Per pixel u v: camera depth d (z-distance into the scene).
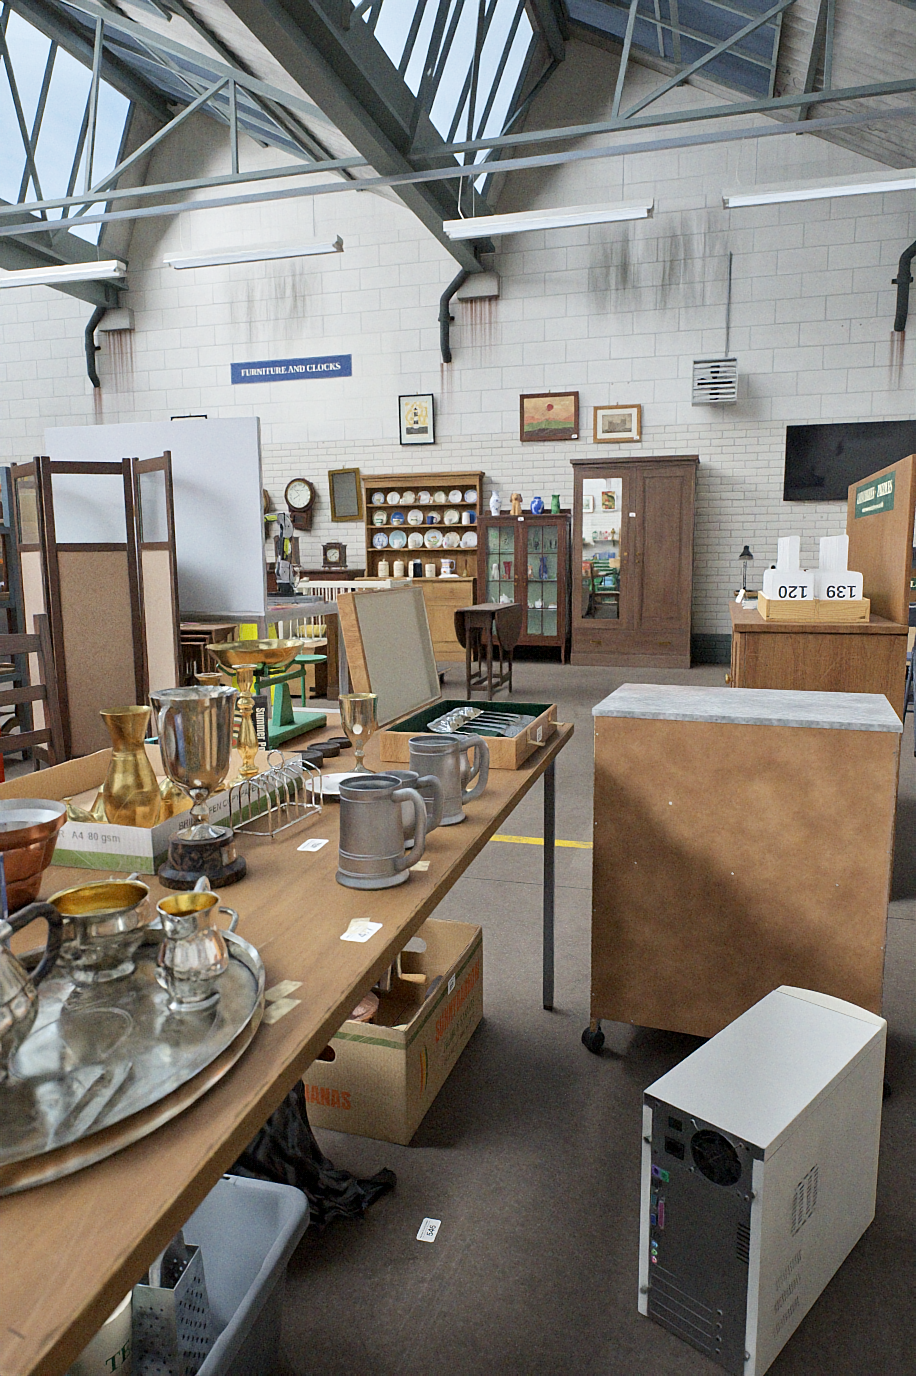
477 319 9.449
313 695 7.131
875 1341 1.297
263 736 1.745
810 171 8.402
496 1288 1.396
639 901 1.944
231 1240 1.287
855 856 1.776
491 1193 1.604
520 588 9.184
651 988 1.961
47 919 0.785
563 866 3.277
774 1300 1.243
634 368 9.081
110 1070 0.719
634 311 9.007
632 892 1.947
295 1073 0.744
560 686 7.717
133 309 10.540
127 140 9.745
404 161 7.094
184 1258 1.238
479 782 1.416
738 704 1.959
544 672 8.635
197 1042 0.759
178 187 7.308
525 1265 1.441
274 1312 1.216
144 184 10.276
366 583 7.533
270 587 10.017
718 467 8.991
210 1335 1.250
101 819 1.378
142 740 1.214
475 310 9.438
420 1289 1.396
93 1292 0.505
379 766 1.758
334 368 9.954
